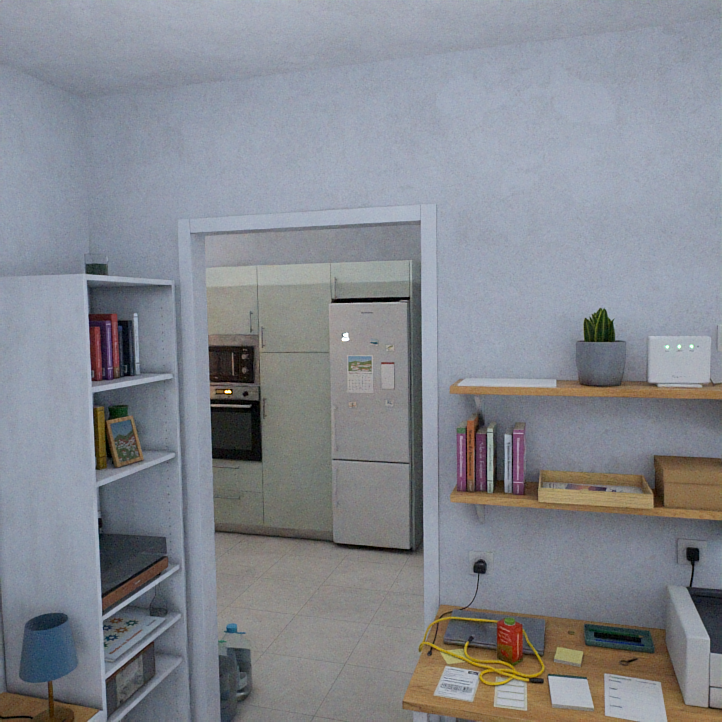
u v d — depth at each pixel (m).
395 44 2.165
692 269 2.078
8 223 2.302
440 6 1.899
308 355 5.053
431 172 2.285
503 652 1.978
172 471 2.618
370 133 2.335
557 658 1.978
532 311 2.225
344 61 2.306
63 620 2.134
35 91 2.417
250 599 4.159
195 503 2.637
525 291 2.226
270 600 4.140
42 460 2.173
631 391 1.949
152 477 2.646
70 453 2.139
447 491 2.354
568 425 2.220
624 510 1.980
